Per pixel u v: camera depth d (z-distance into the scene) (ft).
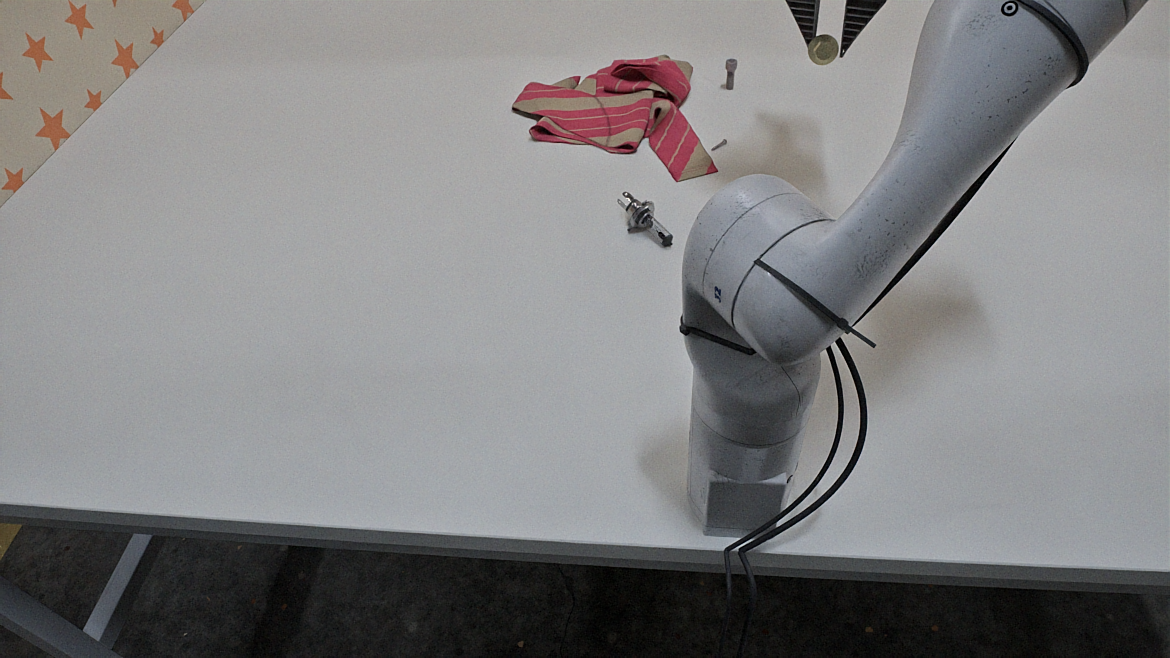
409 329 2.796
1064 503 2.149
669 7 4.487
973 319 2.652
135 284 3.074
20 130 3.627
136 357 2.788
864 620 4.539
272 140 3.759
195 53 4.499
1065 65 1.295
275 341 2.799
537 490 2.296
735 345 1.623
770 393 1.679
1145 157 3.224
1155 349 2.507
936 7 1.381
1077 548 2.054
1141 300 2.661
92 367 2.768
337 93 4.039
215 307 2.947
